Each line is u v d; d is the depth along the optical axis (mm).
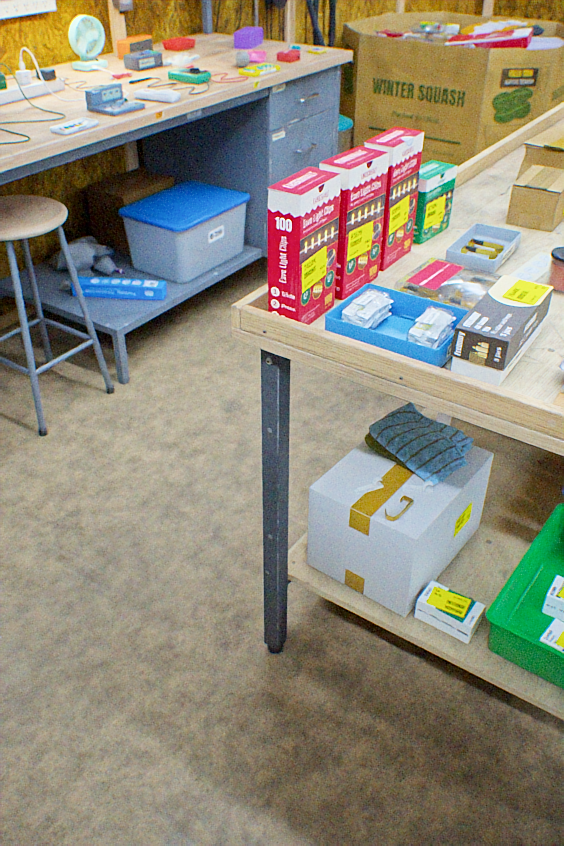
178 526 2173
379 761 1603
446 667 1793
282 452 1484
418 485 1595
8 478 2340
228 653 1822
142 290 2804
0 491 2291
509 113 3897
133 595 1966
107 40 3087
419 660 1808
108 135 2218
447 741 1641
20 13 2697
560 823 1500
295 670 1784
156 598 1958
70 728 1662
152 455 2435
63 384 2767
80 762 1598
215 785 1560
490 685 1754
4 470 2371
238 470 2376
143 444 2481
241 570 2038
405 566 1529
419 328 1228
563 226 1702
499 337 1129
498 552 1759
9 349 2966
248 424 2573
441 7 5319
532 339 1275
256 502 2256
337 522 1595
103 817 1506
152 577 2016
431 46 3858
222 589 1984
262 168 3012
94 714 1689
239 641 1850
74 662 1800
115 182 3145
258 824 1496
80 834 1479
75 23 2708
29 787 1555
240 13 3382
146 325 3127
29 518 2197
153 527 2169
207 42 3262
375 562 1579
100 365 2651
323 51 3084
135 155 3392
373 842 1470
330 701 1718
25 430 2540
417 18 4680
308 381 2790
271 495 1543
